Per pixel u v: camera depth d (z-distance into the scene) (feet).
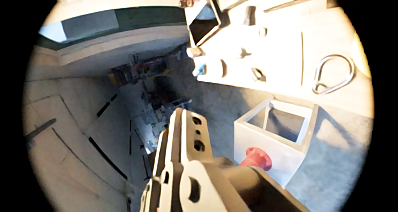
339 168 1.716
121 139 10.324
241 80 1.317
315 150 2.351
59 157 2.378
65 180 1.921
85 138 4.480
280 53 0.763
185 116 0.181
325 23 0.393
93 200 2.544
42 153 1.548
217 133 7.776
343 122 1.552
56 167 1.824
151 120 24.333
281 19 0.624
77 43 2.383
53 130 2.313
